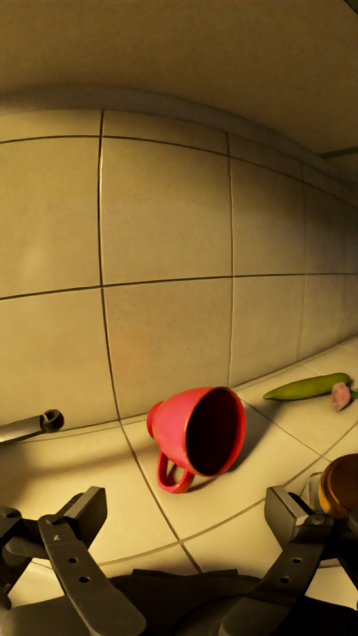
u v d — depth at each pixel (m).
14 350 0.251
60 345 0.277
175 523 0.169
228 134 0.314
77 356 0.290
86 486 0.208
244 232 0.364
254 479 0.218
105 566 0.116
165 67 0.194
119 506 0.187
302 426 0.295
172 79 0.223
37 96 0.190
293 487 0.195
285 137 0.379
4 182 0.204
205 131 0.297
